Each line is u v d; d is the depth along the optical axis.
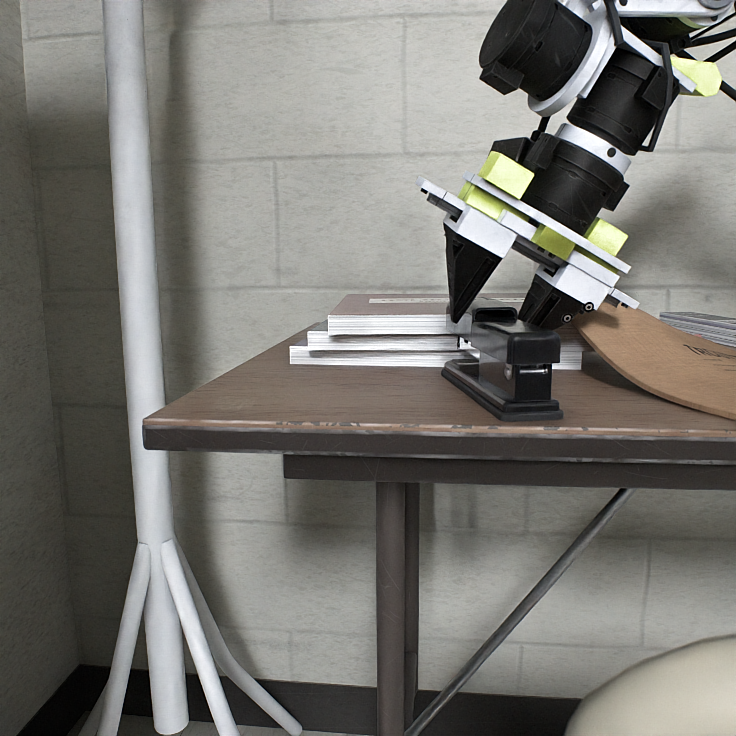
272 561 1.131
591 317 0.560
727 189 0.944
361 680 1.151
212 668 0.830
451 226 0.471
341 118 0.990
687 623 1.065
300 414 0.440
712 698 0.135
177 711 0.872
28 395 1.062
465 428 0.409
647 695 0.146
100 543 1.164
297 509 1.108
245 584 1.144
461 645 1.118
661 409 0.444
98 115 1.032
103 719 0.793
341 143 0.997
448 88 0.965
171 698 0.865
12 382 1.021
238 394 0.505
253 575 1.140
